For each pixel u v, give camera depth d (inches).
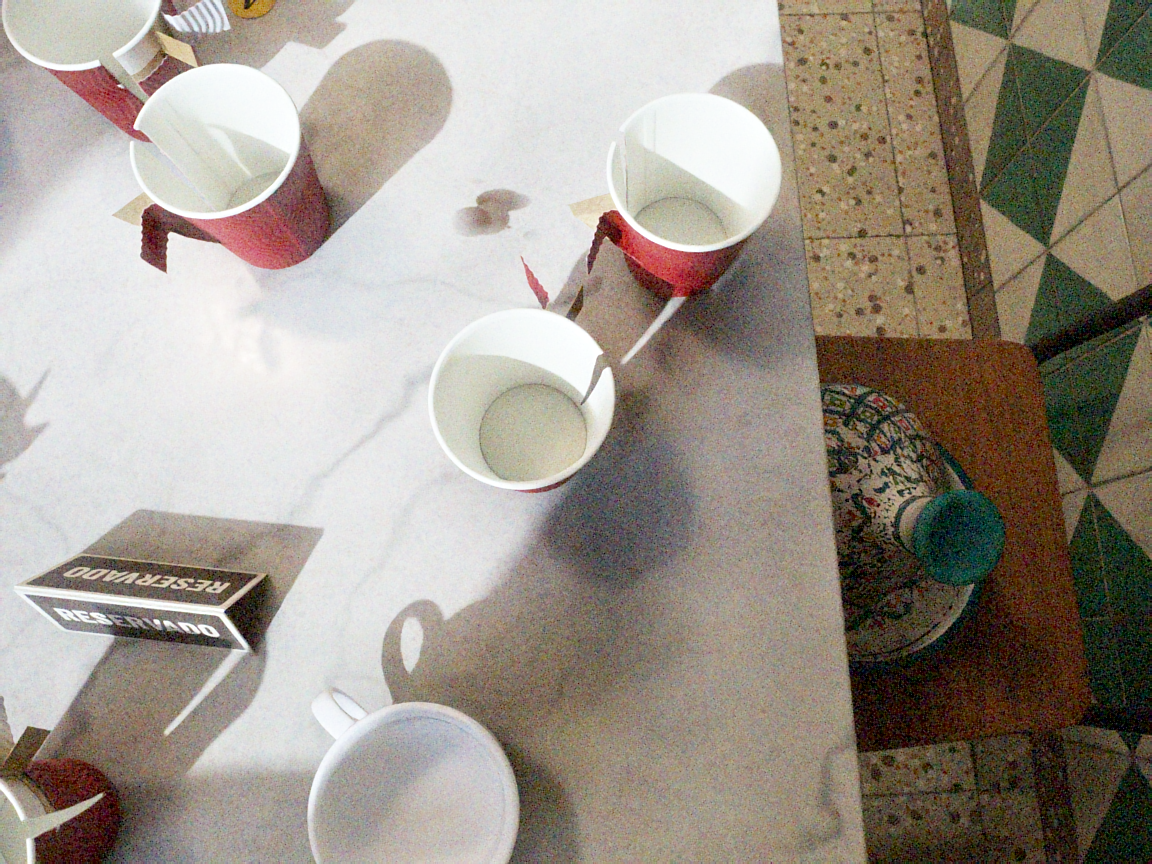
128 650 18.87
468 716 16.33
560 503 19.53
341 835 16.53
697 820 18.00
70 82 18.77
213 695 18.64
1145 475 35.56
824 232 52.42
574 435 19.58
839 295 51.49
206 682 18.71
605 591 19.08
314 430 19.95
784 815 18.01
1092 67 37.98
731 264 20.79
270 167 21.00
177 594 17.57
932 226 52.45
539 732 18.43
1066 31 39.77
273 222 18.35
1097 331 29.69
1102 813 39.34
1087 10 38.05
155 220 17.71
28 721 18.54
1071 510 41.18
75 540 19.42
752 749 18.31
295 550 19.34
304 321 20.56
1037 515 30.77
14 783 15.28
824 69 54.96
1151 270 34.63
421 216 21.14
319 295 20.70
